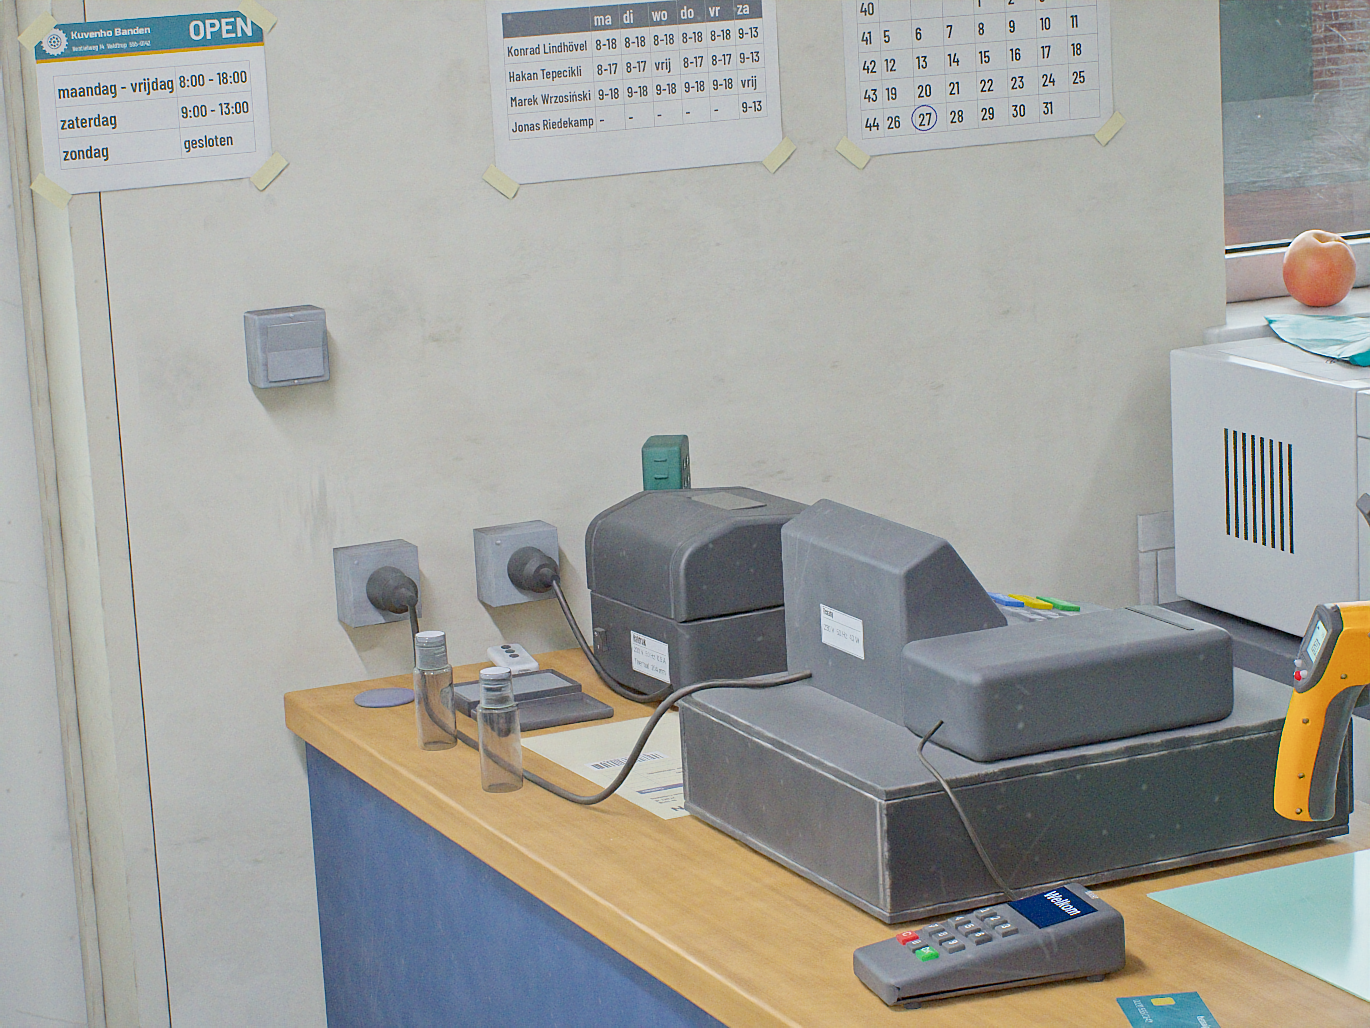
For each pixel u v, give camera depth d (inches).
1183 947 94.31
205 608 127.12
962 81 136.47
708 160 132.52
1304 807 90.71
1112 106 139.43
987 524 140.14
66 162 122.37
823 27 133.69
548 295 130.75
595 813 110.14
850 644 104.86
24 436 129.70
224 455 126.51
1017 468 140.30
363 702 125.10
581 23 129.52
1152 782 99.64
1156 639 99.82
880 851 96.76
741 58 132.42
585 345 131.69
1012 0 136.82
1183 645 99.89
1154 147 140.60
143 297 124.34
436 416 129.66
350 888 125.00
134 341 124.45
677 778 113.50
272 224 125.89
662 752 116.77
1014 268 138.80
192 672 127.30
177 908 128.49
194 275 124.99
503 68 128.54
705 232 133.00
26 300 128.08
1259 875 99.91
